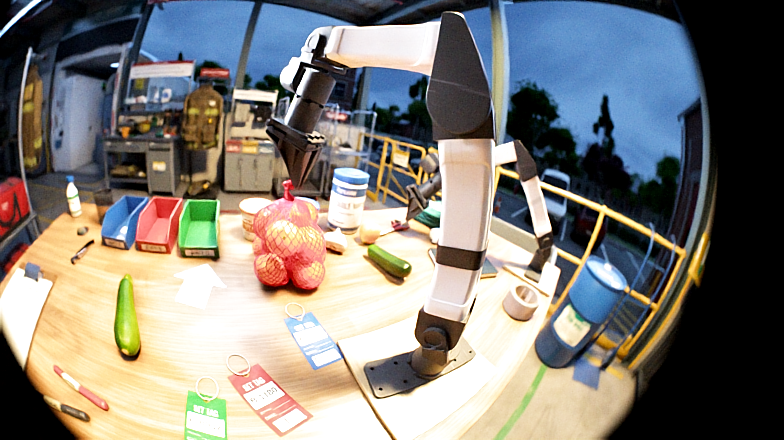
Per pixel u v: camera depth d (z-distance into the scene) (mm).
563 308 572
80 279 118
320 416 132
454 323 168
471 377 169
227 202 2601
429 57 182
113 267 223
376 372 204
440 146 187
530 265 457
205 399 102
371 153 20415
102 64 1912
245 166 2873
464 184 177
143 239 354
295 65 371
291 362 221
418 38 192
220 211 2312
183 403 77
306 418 125
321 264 434
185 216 463
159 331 172
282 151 381
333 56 283
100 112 2451
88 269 158
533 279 391
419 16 3458
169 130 2456
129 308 151
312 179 3888
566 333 412
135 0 1371
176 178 2444
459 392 146
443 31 155
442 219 196
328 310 352
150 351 125
